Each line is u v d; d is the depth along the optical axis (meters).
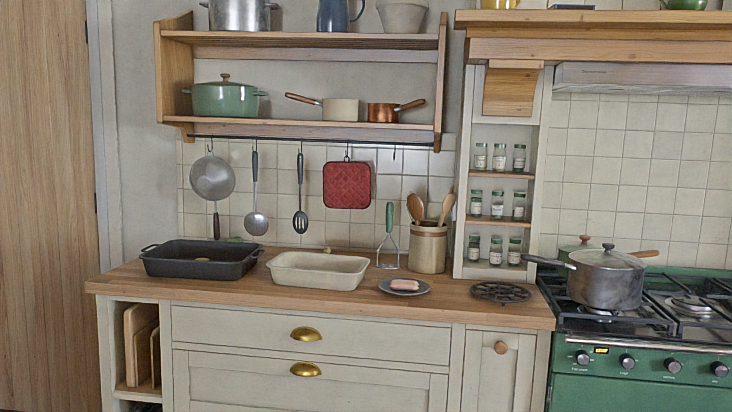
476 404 1.637
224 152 2.208
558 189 2.054
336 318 1.656
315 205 2.193
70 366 2.489
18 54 2.271
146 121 2.241
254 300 1.635
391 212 1.948
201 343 1.733
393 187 2.138
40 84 2.280
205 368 1.750
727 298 1.742
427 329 1.619
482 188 1.938
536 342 1.582
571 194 2.050
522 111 1.724
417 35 1.784
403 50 2.038
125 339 1.803
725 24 1.383
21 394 2.551
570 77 1.598
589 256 1.617
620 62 1.562
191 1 2.133
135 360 1.828
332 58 2.078
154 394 1.803
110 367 1.789
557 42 1.549
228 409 1.755
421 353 1.634
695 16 1.379
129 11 2.174
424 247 1.898
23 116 2.314
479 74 1.747
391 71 2.074
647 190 2.011
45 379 2.519
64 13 2.215
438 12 2.016
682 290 1.926
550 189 2.058
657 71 1.564
